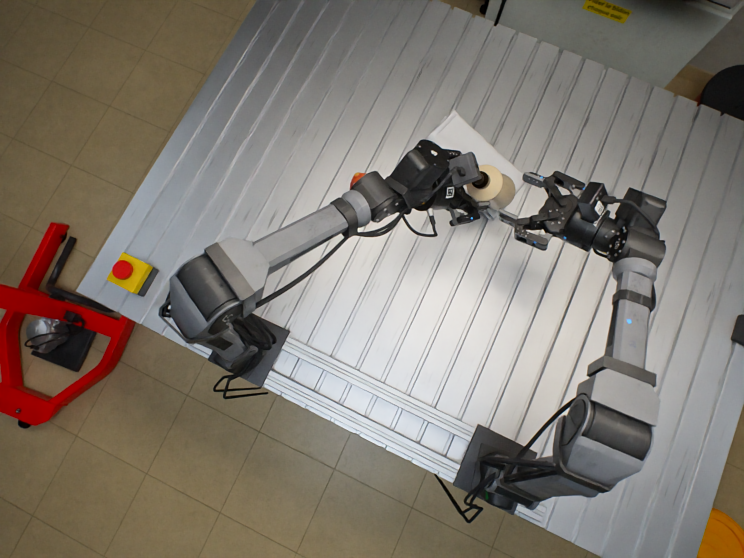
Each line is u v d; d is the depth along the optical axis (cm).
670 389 98.3
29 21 210.3
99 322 170.9
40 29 209.2
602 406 55.9
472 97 114.0
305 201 108.8
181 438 169.7
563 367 99.6
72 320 166.4
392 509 163.4
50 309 159.3
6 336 170.7
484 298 103.2
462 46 117.1
